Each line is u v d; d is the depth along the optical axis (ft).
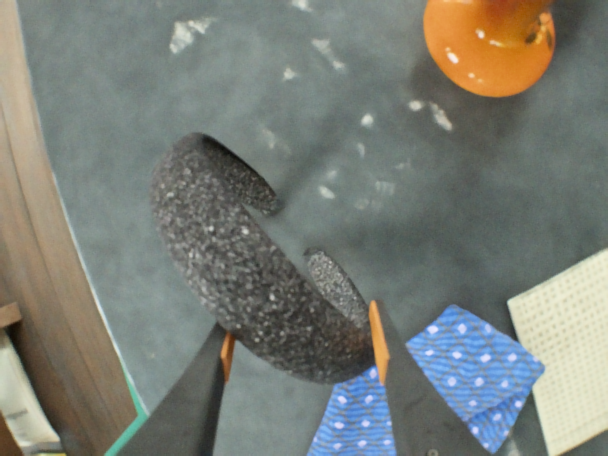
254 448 0.991
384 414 0.911
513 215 0.854
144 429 0.319
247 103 0.885
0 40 3.579
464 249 0.875
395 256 0.893
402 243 0.888
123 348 0.994
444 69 0.745
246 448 0.994
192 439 0.314
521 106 0.822
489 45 0.664
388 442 0.927
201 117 0.899
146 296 0.967
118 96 0.913
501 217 0.858
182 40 0.881
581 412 0.871
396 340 0.440
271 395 0.966
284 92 0.874
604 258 0.826
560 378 0.866
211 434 0.357
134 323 0.981
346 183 0.885
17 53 3.574
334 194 0.890
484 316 0.889
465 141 0.846
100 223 0.957
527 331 0.861
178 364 0.982
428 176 0.864
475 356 0.838
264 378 0.962
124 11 0.885
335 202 0.892
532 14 0.539
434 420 0.332
